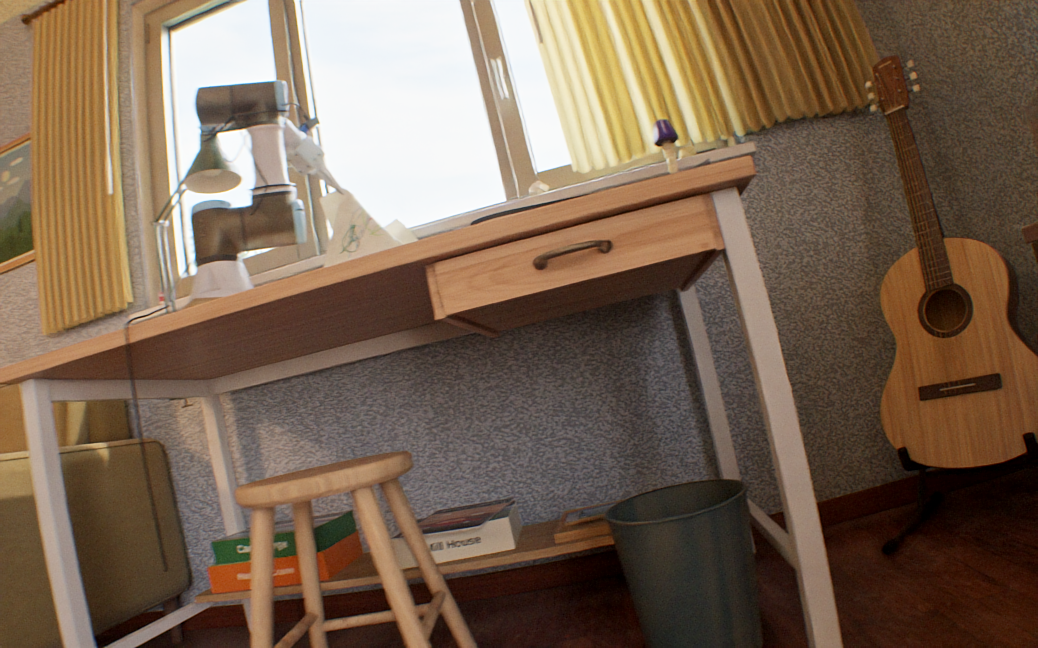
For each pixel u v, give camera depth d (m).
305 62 1.865
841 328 1.442
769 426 0.826
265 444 1.667
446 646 1.237
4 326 1.888
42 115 1.865
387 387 1.622
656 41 1.525
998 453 1.024
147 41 1.943
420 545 1.030
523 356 1.568
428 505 1.575
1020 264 1.224
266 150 1.105
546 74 1.575
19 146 1.946
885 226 1.444
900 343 1.223
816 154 1.490
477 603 1.492
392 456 0.928
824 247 1.468
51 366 0.987
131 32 1.916
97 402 1.578
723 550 0.869
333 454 1.630
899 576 0.999
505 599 1.479
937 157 1.434
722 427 1.384
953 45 1.255
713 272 1.509
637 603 0.936
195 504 1.690
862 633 0.847
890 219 1.443
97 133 1.805
